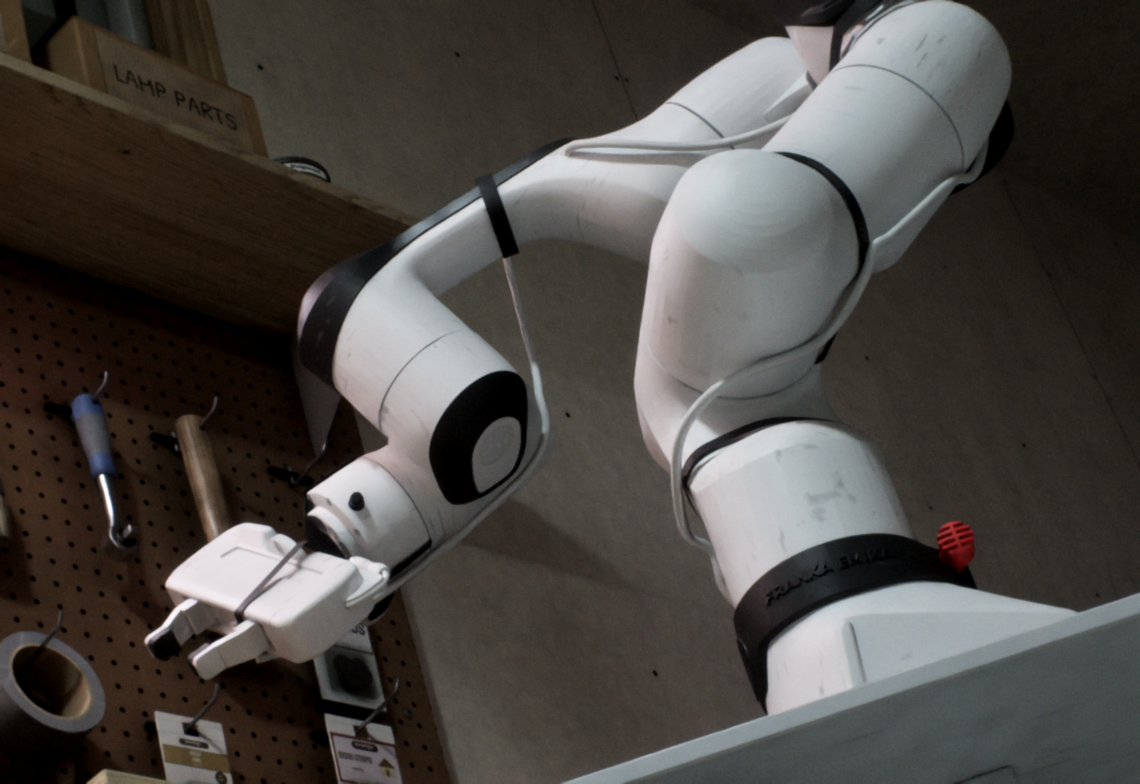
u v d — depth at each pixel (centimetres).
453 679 263.1
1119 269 500.7
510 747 263.1
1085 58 464.6
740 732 113.5
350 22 333.5
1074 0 449.8
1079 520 409.0
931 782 122.3
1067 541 400.4
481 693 265.2
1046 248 477.1
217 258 258.3
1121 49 465.2
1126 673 117.8
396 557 169.0
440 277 172.6
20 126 234.8
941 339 413.3
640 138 169.9
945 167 151.8
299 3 326.6
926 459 380.8
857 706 113.1
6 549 222.6
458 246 171.3
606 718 278.9
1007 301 445.4
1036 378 433.2
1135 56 468.1
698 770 113.9
